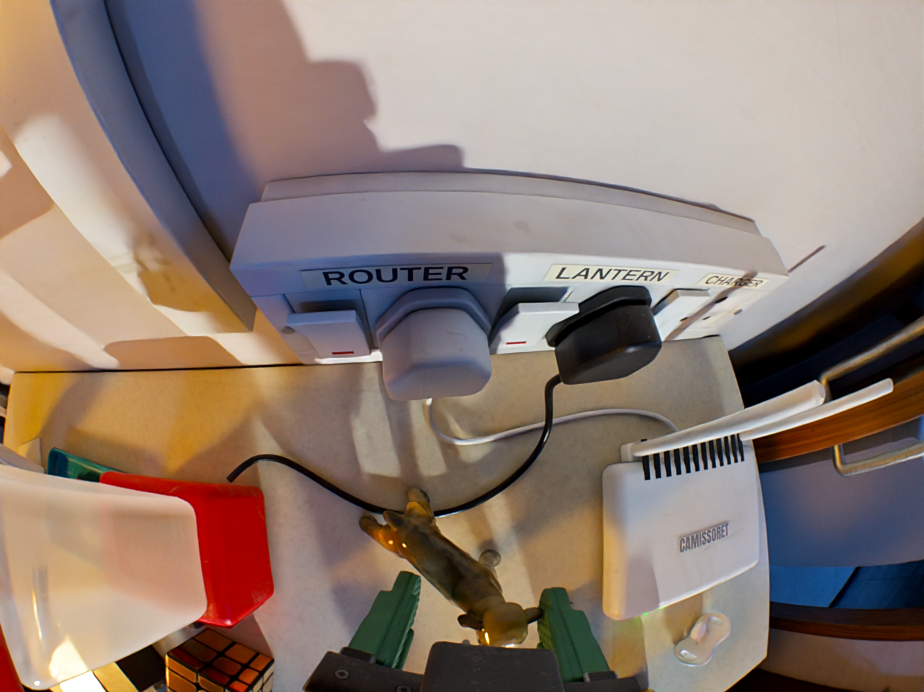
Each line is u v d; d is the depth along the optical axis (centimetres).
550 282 10.0
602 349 10.9
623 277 10.1
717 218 12.0
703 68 6.2
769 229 13.8
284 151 7.9
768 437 31.5
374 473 20.5
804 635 53.2
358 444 21.1
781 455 28.9
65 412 15.2
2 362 11.3
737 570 17.8
